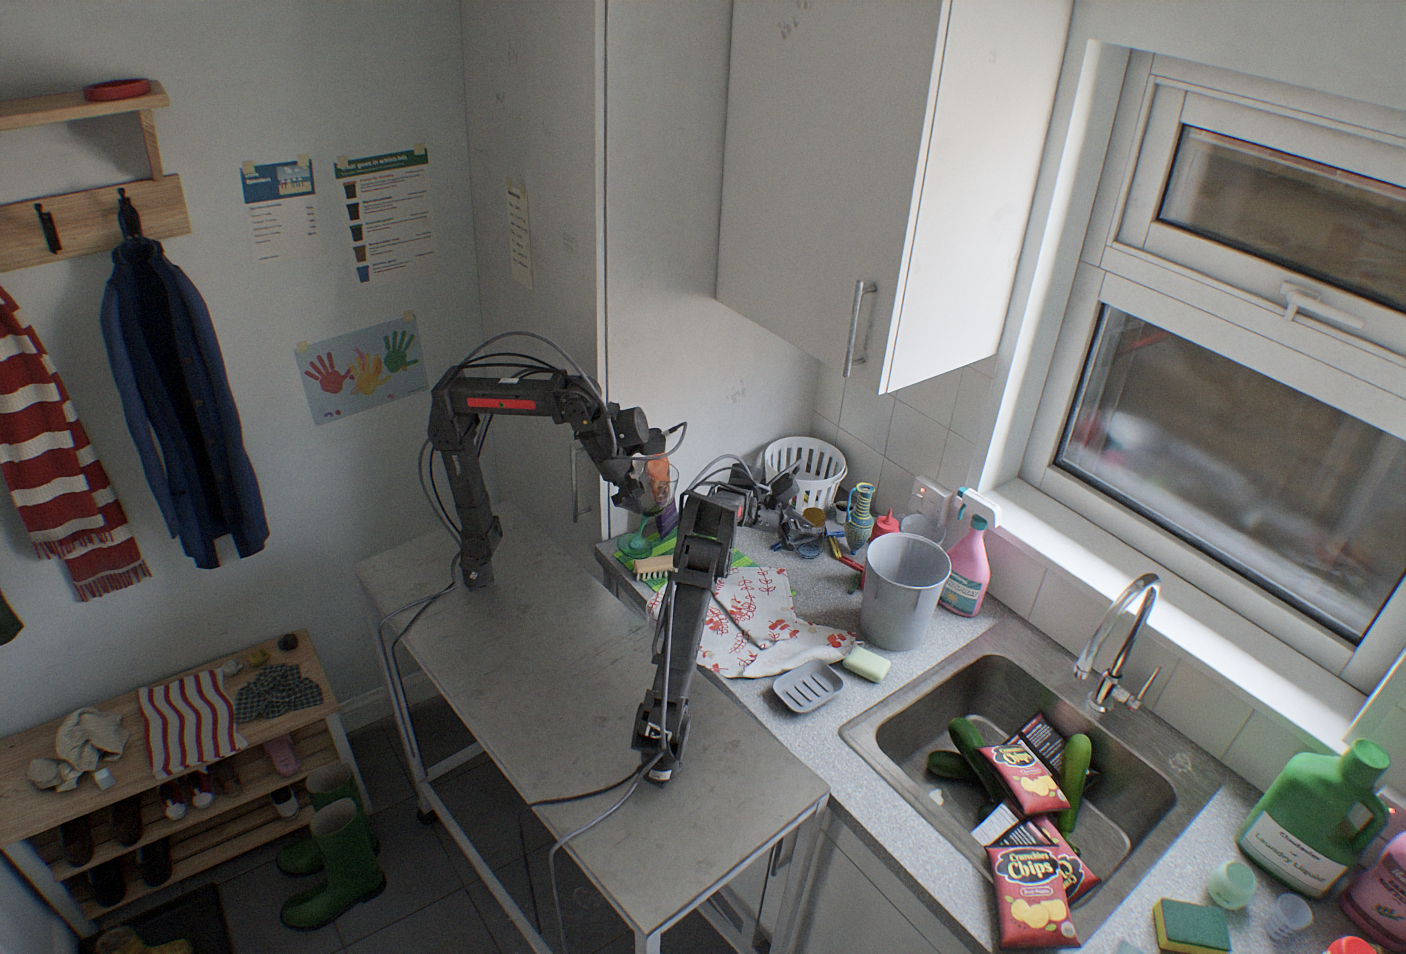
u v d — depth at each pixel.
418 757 2.006
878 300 1.307
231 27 1.400
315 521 2.021
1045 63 1.224
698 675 1.470
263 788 1.919
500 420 2.138
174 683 1.907
